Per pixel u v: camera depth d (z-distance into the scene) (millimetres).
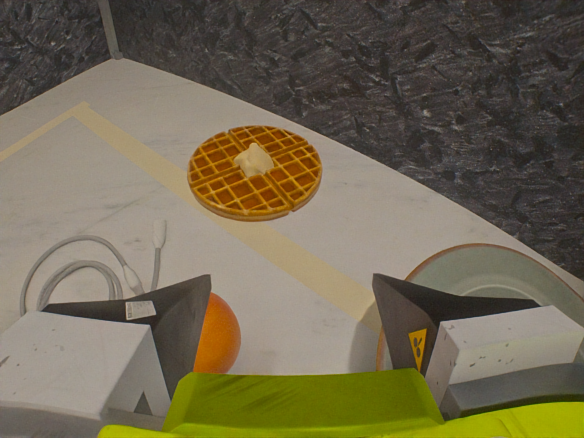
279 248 356
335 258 350
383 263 346
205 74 578
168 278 327
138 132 497
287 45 429
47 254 332
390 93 379
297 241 363
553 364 61
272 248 356
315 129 498
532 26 226
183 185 417
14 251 336
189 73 606
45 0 529
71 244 349
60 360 54
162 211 387
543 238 339
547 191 305
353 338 291
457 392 58
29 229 360
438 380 66
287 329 296
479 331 63
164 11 531
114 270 330
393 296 104
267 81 496
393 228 379
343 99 430
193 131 497
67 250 343
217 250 352
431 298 89
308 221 382
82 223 371
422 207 403
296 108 495
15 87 566
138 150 465
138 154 459
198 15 489
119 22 645
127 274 312
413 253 355
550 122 263
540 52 234
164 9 528
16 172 437
